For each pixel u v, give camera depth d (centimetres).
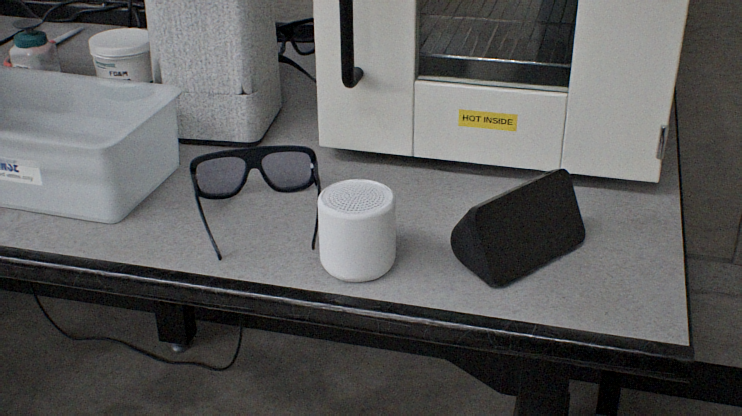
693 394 191.7
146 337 212.2
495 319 87.5
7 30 163.9
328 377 199.2
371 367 202.0
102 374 200.8
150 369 202.1
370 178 113.1
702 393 191.0
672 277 93.5
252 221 104.1
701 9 154.3
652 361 83.3
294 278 93.8
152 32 114.9
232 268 95.6
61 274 97.1
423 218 104.4
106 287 96.3
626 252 97.8
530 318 87.6
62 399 193.8
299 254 97.9
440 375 199.5
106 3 166.0
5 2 169.5
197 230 102.4
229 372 200.9
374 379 198.5
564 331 85.8
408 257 97.2
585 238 100.3
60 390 196.3
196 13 112.6
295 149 107.2
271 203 107.8
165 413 189.7
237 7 111.5
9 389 196.8
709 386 189.8
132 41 132.4
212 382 198.1
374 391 195.1
